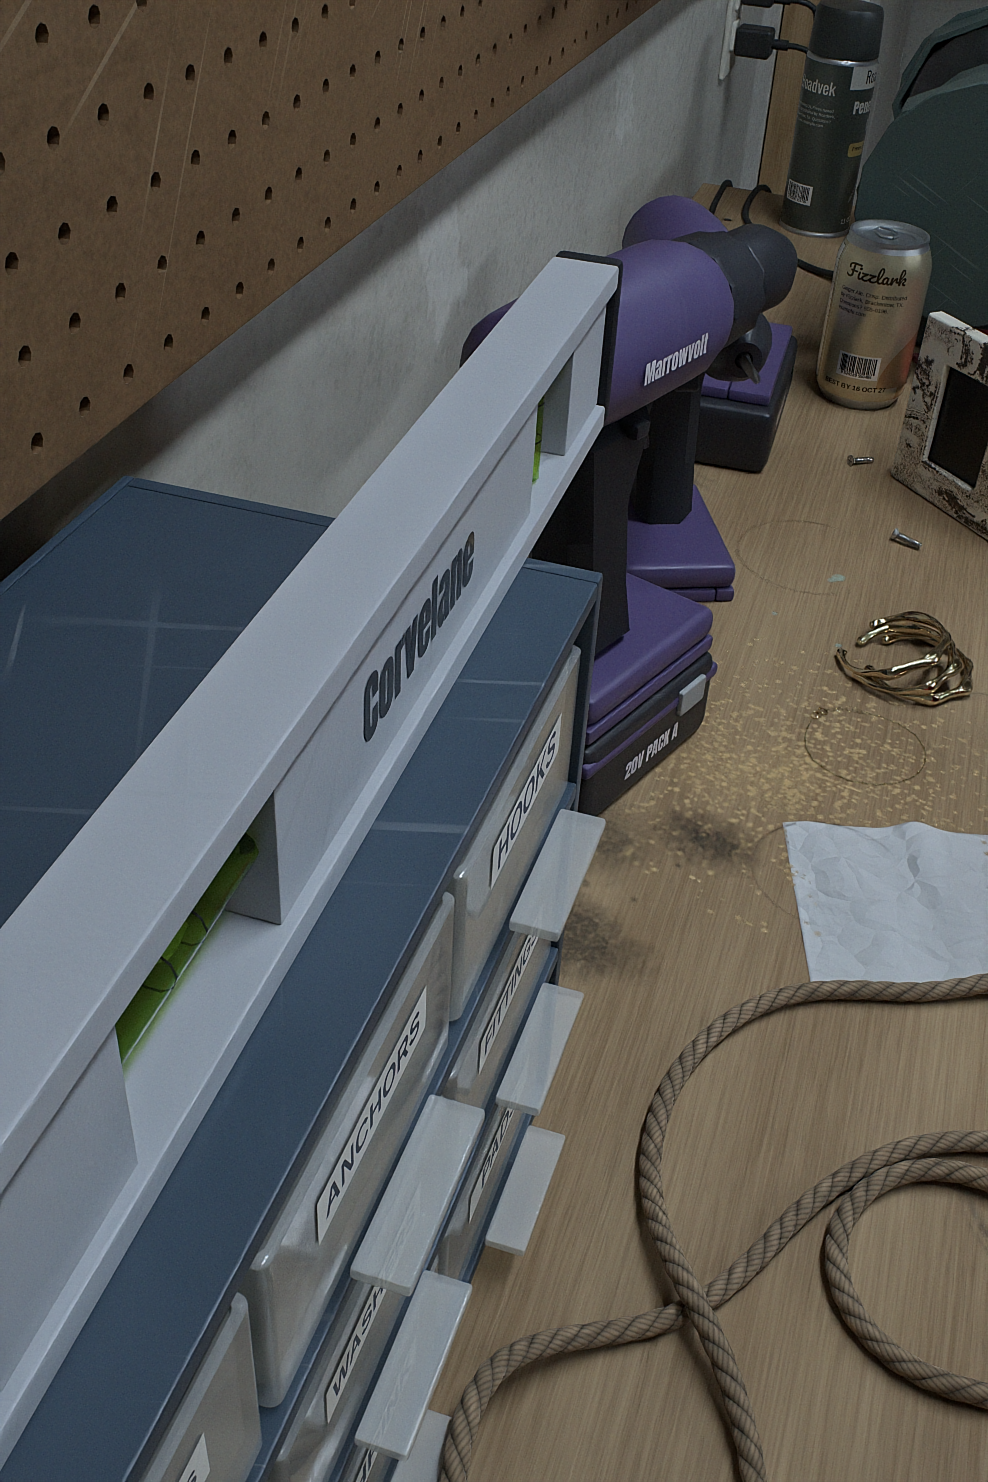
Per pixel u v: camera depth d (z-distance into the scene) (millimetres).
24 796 331
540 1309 482
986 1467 445
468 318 845
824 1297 490
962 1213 519
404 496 334
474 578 381
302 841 292
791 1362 471
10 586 401
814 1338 478
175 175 441
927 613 841
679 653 683
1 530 443
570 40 820
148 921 223
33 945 218
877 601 849
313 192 539
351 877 315
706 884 651
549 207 958
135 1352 227
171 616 392
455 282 807
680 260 579
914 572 878
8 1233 203
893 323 1013
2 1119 193
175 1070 261
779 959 616
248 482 607
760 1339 477
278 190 511
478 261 838
